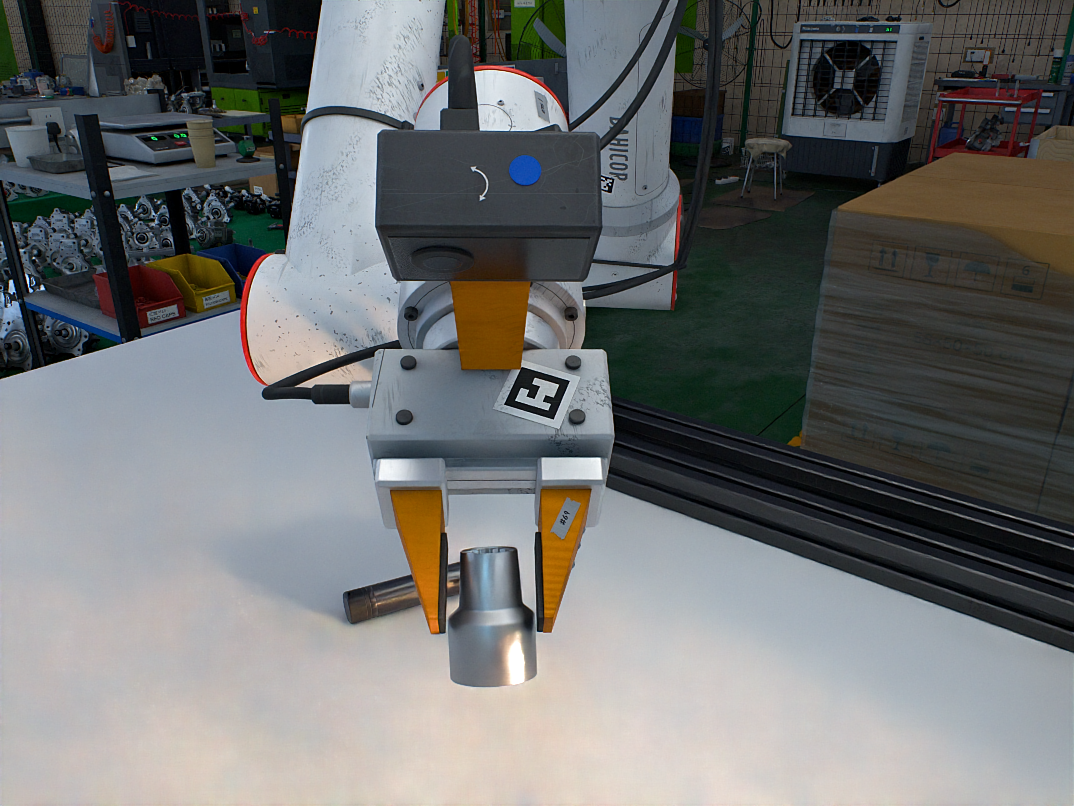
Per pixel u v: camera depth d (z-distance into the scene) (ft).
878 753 1.779
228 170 8.244
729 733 1.829
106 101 9.209
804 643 2.091
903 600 2.244
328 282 1.576
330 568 2.376
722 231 18.860
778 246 17.628
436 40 1.775
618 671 2.002
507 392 1.052
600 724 1.852
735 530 2.528
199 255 9.043
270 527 2.567
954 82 23.166
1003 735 1.823
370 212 1.613
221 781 1.715
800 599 2.248
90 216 16.167
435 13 1.766
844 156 23.440
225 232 15.521
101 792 1.691
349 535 2.527
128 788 1.700
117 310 7.778
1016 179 7.069
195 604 2.231
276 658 2.043
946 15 25.828
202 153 8.213
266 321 1.576
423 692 1.940
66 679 1.979
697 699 1.920
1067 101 23.219
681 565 2.388
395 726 1.847
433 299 1.137
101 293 8.285
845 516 2.386
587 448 1.037
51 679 1.979
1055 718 1.867
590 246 0.864
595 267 2.779
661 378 11.211
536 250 0.869
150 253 11.992
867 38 22.093
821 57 22.936
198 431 3.162
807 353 12.038
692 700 1.917
